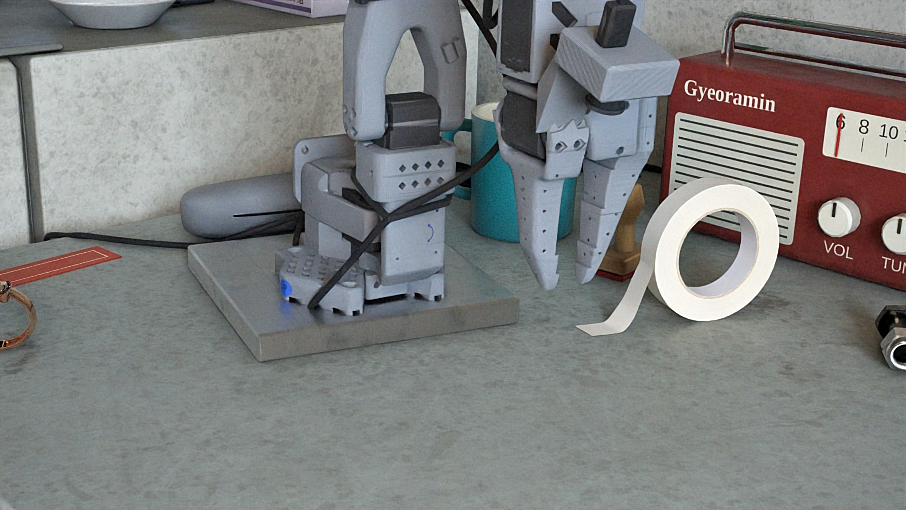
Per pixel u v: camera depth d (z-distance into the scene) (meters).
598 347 0.768
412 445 0.644
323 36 1.109
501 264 0.901
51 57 0.950
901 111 0.838
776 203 0.919
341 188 0.787
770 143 0.911
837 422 0.682
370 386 0.708
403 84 1.184
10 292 0.726
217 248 0.863
